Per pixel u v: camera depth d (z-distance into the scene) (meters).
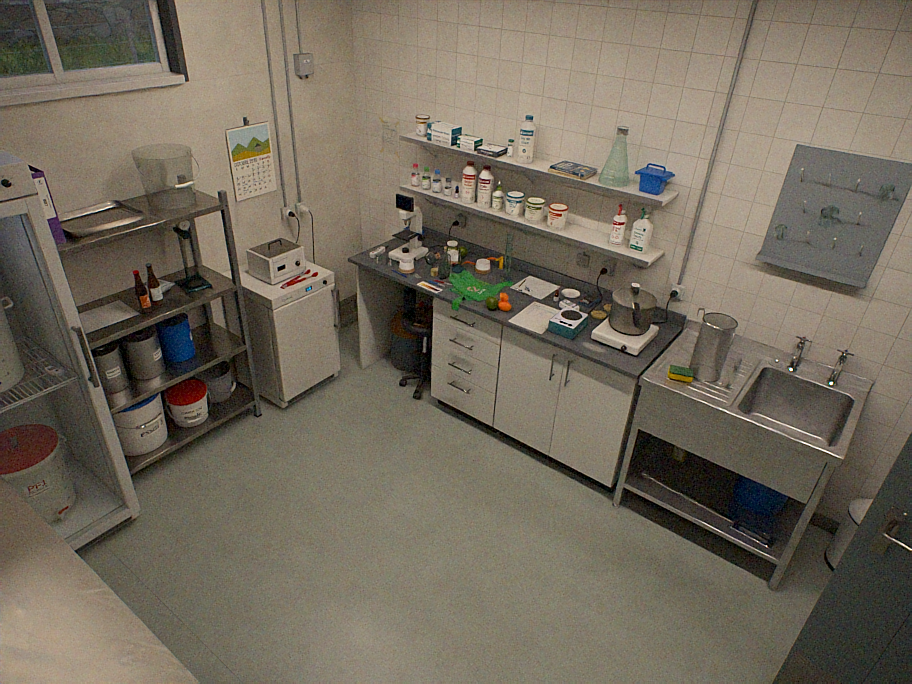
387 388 4.392
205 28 3.318
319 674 2.678
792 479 2.793
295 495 3.520
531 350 3.468
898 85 2.513
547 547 3.282
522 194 3.655
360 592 3.015
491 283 3.838
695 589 3.106
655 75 3.047
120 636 0.731
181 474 3.626
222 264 3.919
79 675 0.656
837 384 3.065
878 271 2.809
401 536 3.306
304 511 3.425
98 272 3.325
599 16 3.097
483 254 4.132
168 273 3.648
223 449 3.813
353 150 4.455
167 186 3.107
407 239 3.936
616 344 3.229
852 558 2.245
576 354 3.237
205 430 3.766
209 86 3.445
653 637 2.881
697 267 3.301
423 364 4.303
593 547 3.295
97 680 0.658
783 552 2.999
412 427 4.049
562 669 2.736
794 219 2.918
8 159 2.317
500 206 3.738
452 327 3.781
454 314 3.726
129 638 0.733
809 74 2.673
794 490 2.809
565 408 3.487
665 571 3.187
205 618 2.876
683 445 3.069
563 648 2.817
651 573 3.173
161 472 3.634
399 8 3.789
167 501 3.452
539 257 3.891
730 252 3.166
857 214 2.760
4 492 0.922
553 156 3.553
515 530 3.369
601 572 3.165
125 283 3.464
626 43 3.070
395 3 3.793
